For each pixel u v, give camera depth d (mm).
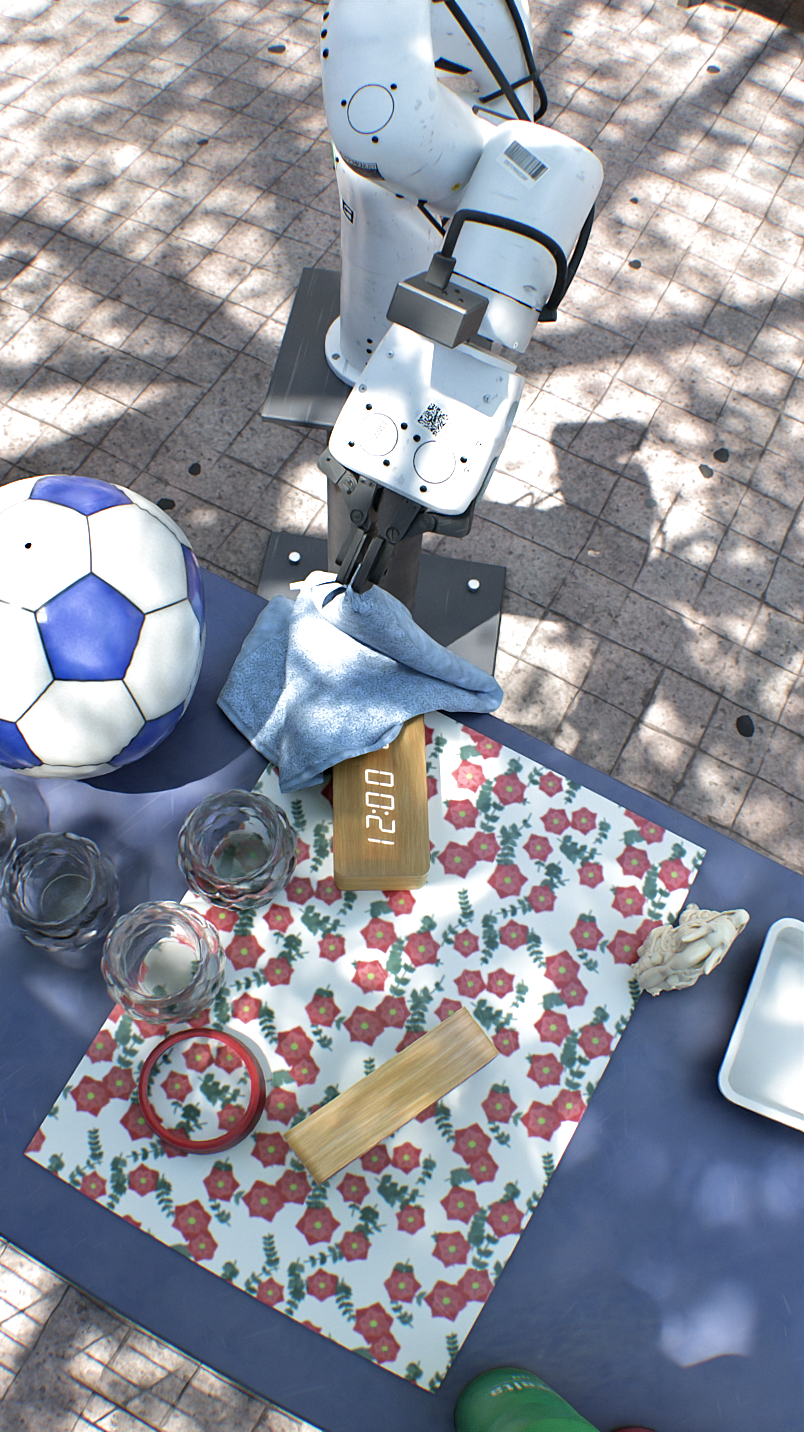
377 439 698
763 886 870
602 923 850
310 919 841
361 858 821
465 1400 676
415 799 842
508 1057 805
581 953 839
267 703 907
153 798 878
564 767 905
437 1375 707
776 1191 771
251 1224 746
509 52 846
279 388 1132
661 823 888
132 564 717
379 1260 740
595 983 830
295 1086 789
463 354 669
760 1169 777
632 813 888
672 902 859
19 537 698
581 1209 763
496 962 834
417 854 825
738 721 1791
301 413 1120
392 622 793
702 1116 793
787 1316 731
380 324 1060
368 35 600
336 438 708
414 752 858
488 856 868
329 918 842
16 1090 778
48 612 688
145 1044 796
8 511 714
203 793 882
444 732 910
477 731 915
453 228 571
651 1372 714
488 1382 672
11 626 686
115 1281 726
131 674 719
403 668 882
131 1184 753
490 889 857
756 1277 744
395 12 594
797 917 860
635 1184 771
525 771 899
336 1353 713
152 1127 750
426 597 1846
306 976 823
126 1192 750
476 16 826
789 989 833
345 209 953
